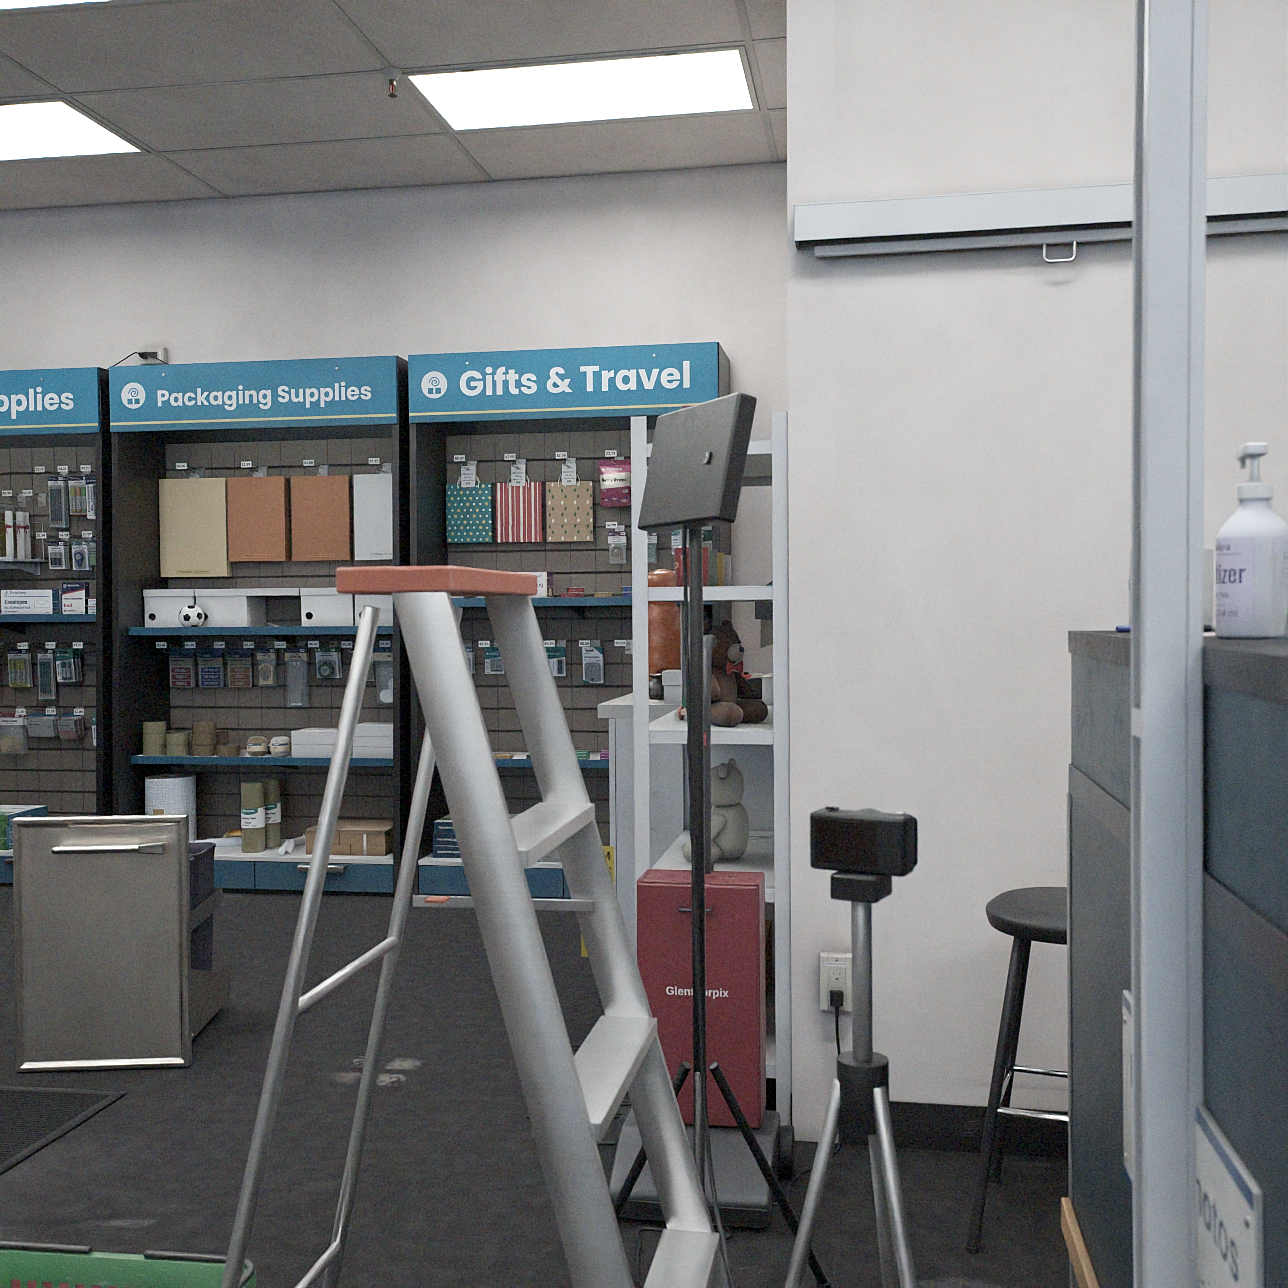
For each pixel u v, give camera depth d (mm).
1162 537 1100
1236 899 1001
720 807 3286
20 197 5990
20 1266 1883
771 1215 2594
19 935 3429
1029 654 2842
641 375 5277
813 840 1555
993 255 2833
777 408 5601
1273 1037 912
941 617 2871
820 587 2914
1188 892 1105
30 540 6157
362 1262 2425
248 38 4349
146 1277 1852
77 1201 2694
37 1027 3442
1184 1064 1109
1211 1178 1060
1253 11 2734
